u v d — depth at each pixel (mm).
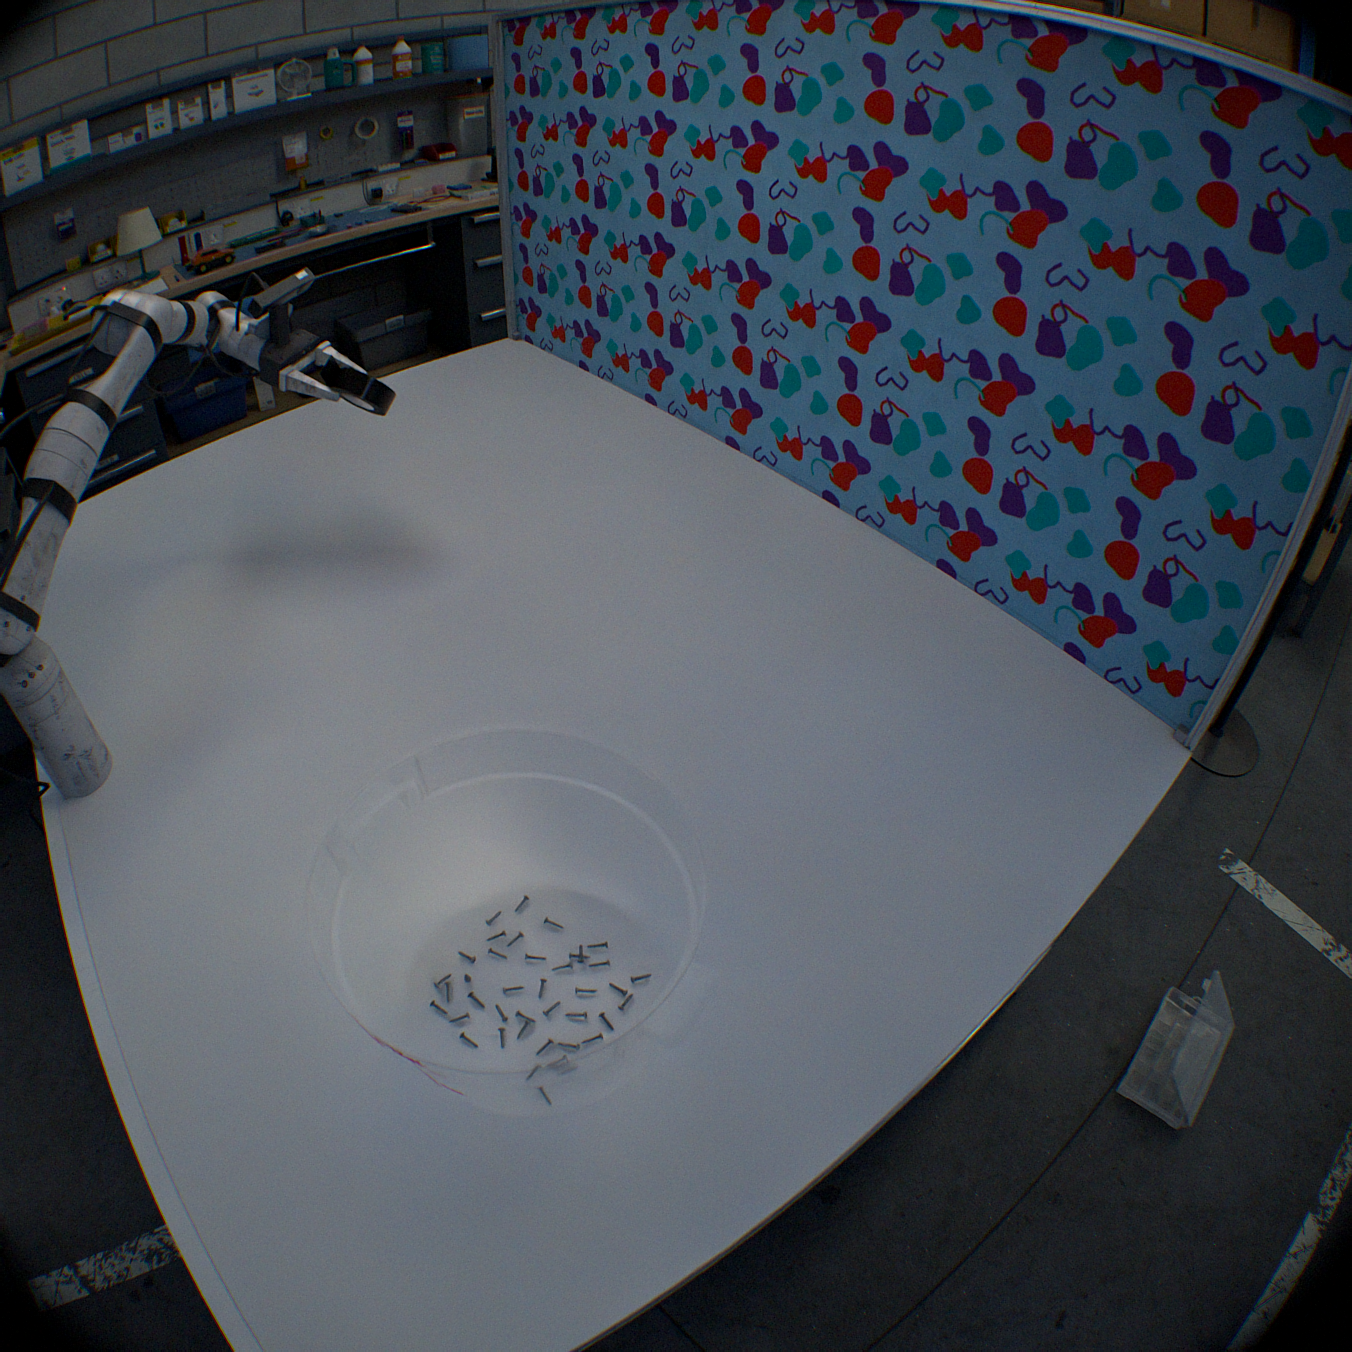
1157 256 732
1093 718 1010
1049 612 1108
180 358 3038
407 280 3529
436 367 1863
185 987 707
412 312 3468
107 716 993
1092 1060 1323
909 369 1125
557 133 1487
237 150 2607
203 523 1366
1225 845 1686
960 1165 1197
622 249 1514
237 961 739
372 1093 649
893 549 1290
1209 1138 1140
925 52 814
